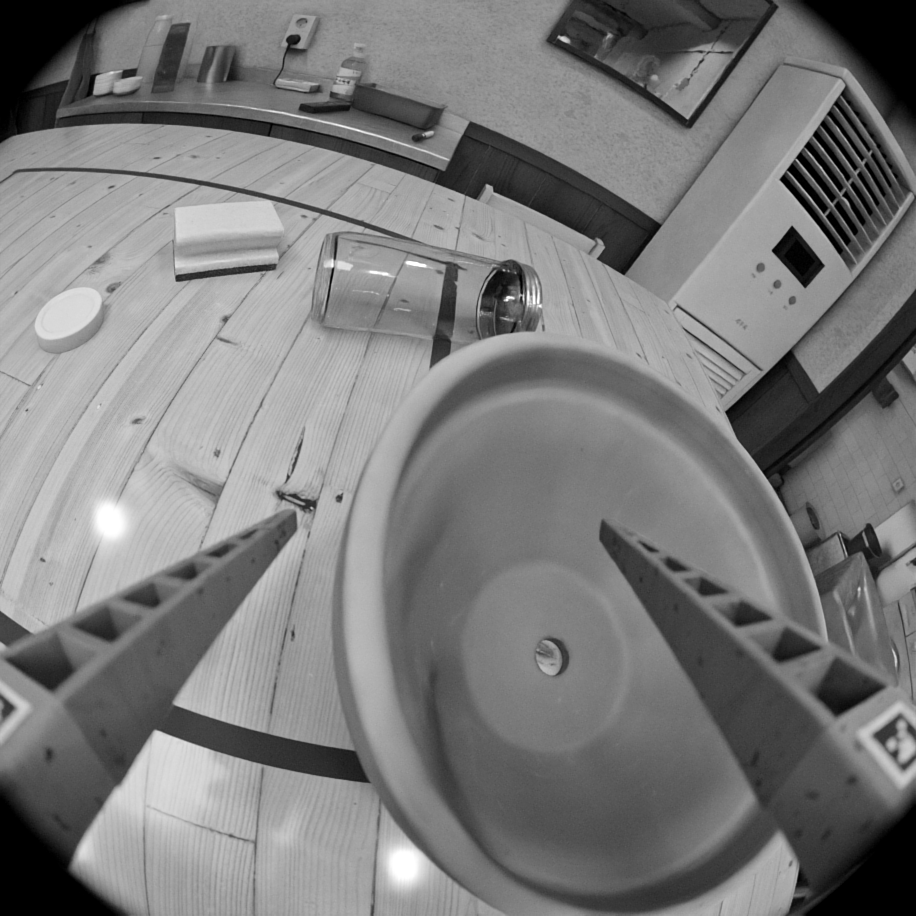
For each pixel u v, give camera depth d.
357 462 0.267
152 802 0.105
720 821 0.115
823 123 0.523
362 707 0.079
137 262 0.279
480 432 0.201
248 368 0.272
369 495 0.110
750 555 0.235
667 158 0.963
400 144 0.689
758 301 0.953
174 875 0.083
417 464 0.161
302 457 0.252
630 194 1.088
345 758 0.164
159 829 0.097
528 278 0.329
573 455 0.253
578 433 0.247
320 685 0.182
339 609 0.098
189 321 0.271
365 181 0.549
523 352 0.187
